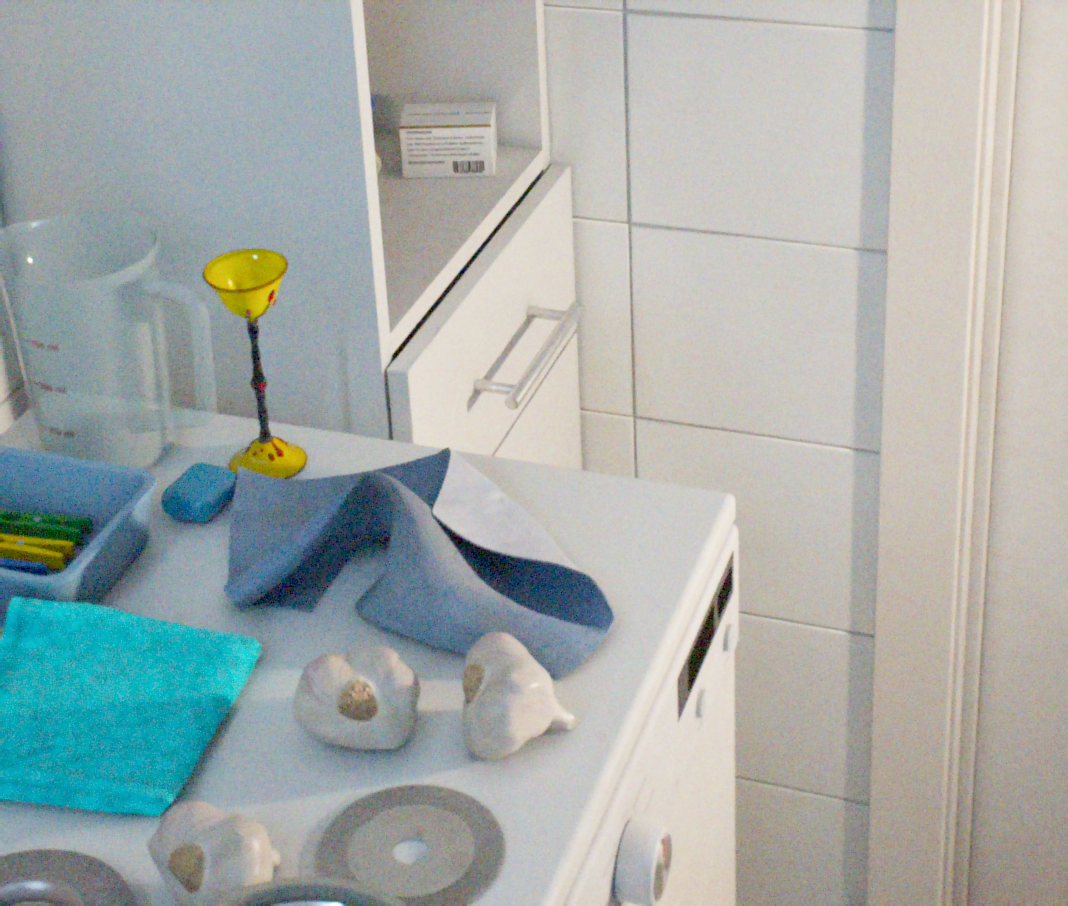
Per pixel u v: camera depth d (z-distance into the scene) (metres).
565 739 1.131
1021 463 1.872
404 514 1.219
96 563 1.251
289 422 1.535
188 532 1.336
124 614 1.218
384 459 1.405
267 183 1.450
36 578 1.212
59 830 1.087
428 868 1.044
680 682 1.233
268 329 1.505
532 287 1.732
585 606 1.234
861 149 1.702
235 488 1.357
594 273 1.846
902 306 1.742
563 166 1.798
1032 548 1.906
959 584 1.858
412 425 1.498
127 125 1.472
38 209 1.534
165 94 1.448
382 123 1.832
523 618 1.196
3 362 1.573
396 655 1.128
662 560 1.280
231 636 1.201
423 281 1.564
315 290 1.475
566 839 1.060
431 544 1.212
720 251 1.791
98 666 1.188
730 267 1.794
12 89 1.495
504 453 1.707
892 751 1.944
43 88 1.484
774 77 1.703
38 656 1.200
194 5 1.408
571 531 1.314
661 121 1.757
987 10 1.615
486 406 1.650
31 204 1.535
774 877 2.072
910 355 1.759
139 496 1.287
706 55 1.716
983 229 1.712
